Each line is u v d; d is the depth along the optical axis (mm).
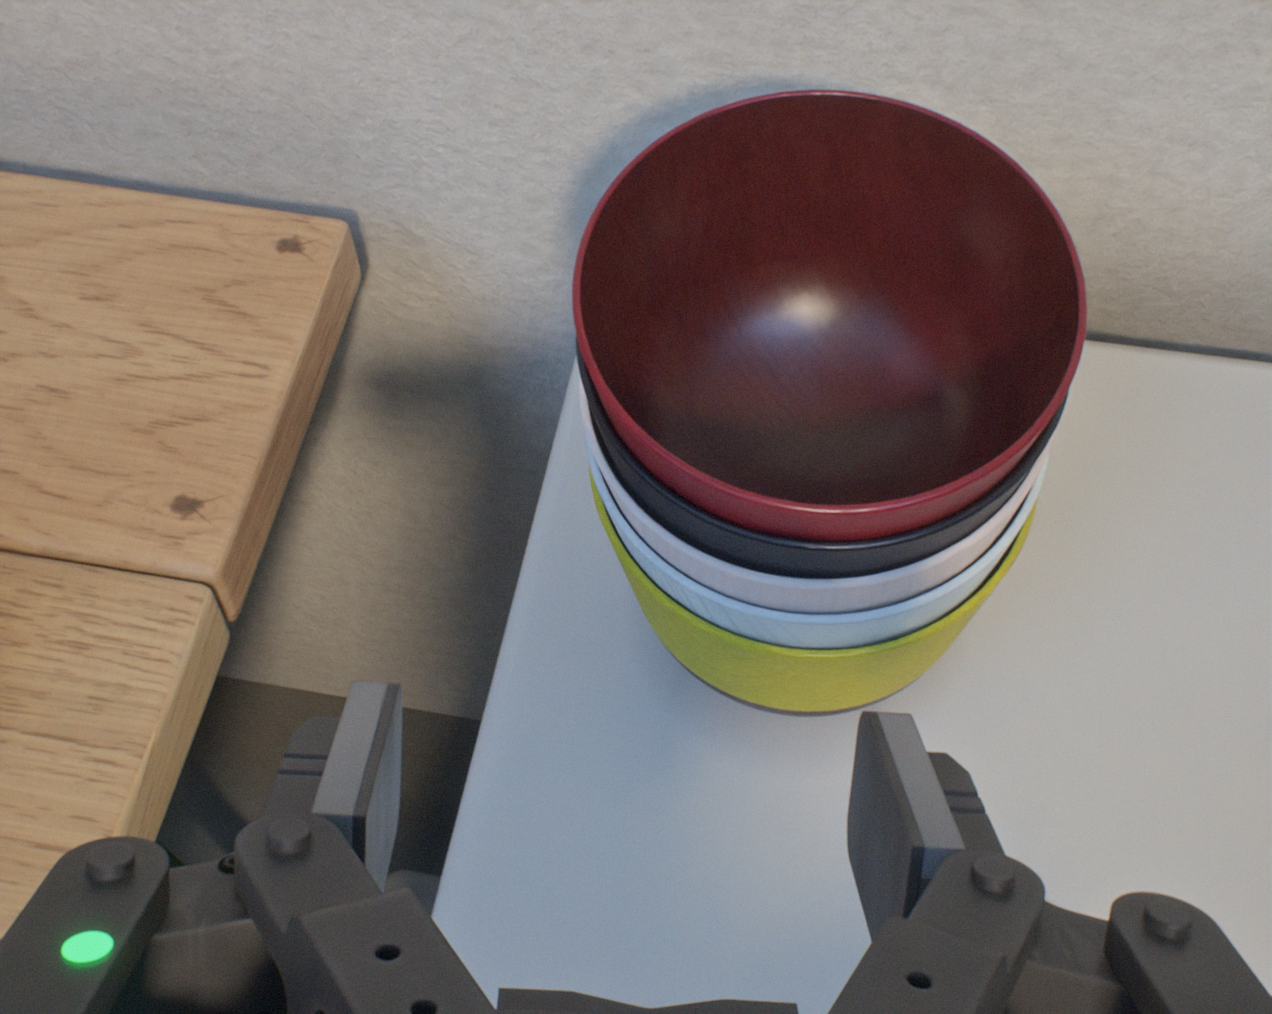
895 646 367
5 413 484
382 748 202
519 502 694
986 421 389
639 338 396
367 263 589
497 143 528
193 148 560
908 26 460
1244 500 475
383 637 818
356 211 568
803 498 401
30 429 480
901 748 212
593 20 481
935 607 363
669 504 341
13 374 492
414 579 765
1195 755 432
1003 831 422
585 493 485
